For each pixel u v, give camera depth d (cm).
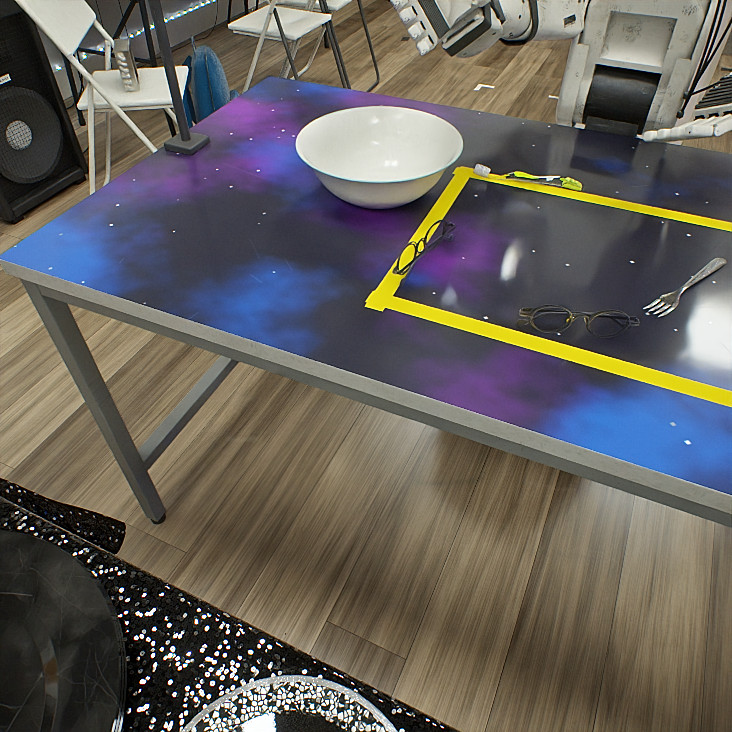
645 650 118.9
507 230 89.3
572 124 123.7
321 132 97.5
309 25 257.9
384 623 123.0
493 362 69.8
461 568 131.2
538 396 66.0
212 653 48.3
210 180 100.6
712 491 57.7
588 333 73.2
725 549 133.9
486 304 77.2
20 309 194.5
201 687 46.5
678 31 99.7
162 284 80.6
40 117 224.8
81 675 44.8
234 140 111.1
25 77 219.4
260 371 173.9
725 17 200.7
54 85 225.6
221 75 247.2
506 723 110.1
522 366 69.3
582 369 68.9
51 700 44.2
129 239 88.3
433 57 355.8
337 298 78.3
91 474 149.2
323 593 127.5
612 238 87.6
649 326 74.0
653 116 109.9
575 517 139.8
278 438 156.7
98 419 111.7
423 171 98.6
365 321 75.0
